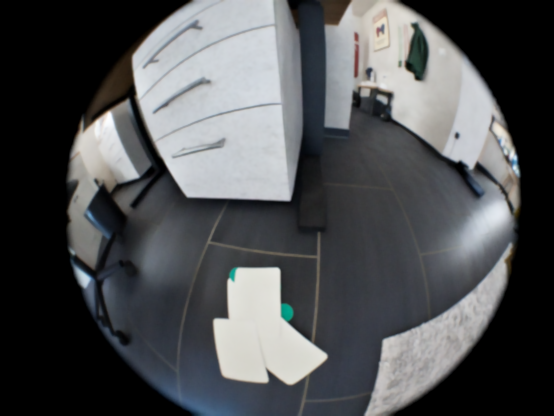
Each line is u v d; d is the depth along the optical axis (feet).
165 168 2.312
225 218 1.251
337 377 0.352
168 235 1.116
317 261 0.942
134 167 1.715
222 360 0.425
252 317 0.664
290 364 0.450
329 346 0.532
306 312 0.707
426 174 1.651
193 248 1.027
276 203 1.346
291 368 0.429
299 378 0.372
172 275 0.827
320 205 1.152
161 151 0.855
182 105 0.568
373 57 3.649
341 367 0.407
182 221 1.246
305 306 0.734
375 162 1.824
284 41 0.430
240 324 0.628
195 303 0.703
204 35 0.211
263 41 0.325
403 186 1.441
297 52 1.005
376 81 4.477
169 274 0.828
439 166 1.911
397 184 1.469
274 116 0.674
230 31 0.240
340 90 1.786
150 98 0.430
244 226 1.181
